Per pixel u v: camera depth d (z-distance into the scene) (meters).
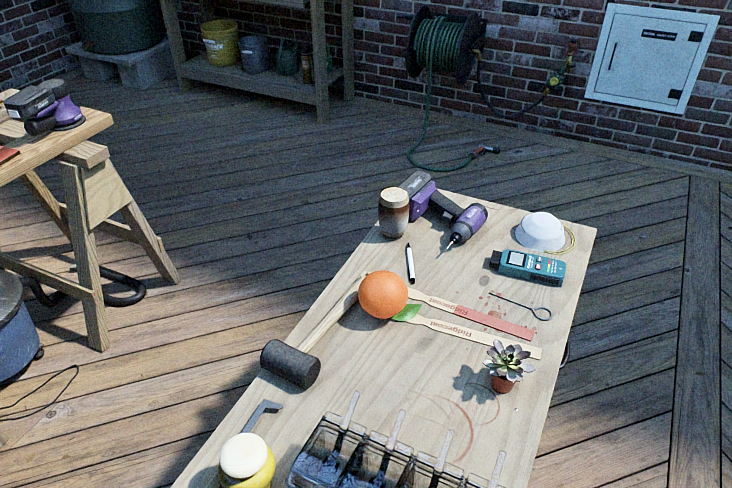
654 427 1.856
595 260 2.510
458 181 3.021
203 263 2.527
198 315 2.269
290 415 0.978
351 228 2.708
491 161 3.180
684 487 1.698
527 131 3.450
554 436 1.834
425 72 3.551
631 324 2.212
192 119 3.617
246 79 3.606
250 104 3.780
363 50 3.650
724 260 2.502
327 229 2.704
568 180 3.020
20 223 2.764
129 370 2.059
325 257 2.549
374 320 1.150
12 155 1.656
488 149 3.243
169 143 3.375
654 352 2.101
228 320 2.247
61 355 2.116
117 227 2.293
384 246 1.335
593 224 2.715
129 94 3.922
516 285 1.227
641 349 2.113
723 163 3.080
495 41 3.244
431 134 3.431
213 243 2.629
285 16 3.766
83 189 1.824
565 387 1.983
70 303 2.330
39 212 2.835
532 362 1.063
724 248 2.566
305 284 2.409
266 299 2.337
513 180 3.024
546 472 1.739
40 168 3.164
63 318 2.263
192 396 1.967
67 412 1.922
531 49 3.180
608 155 3.218
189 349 2.133
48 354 2.120
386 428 0.956
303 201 2.888
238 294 2.363
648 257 2.523
